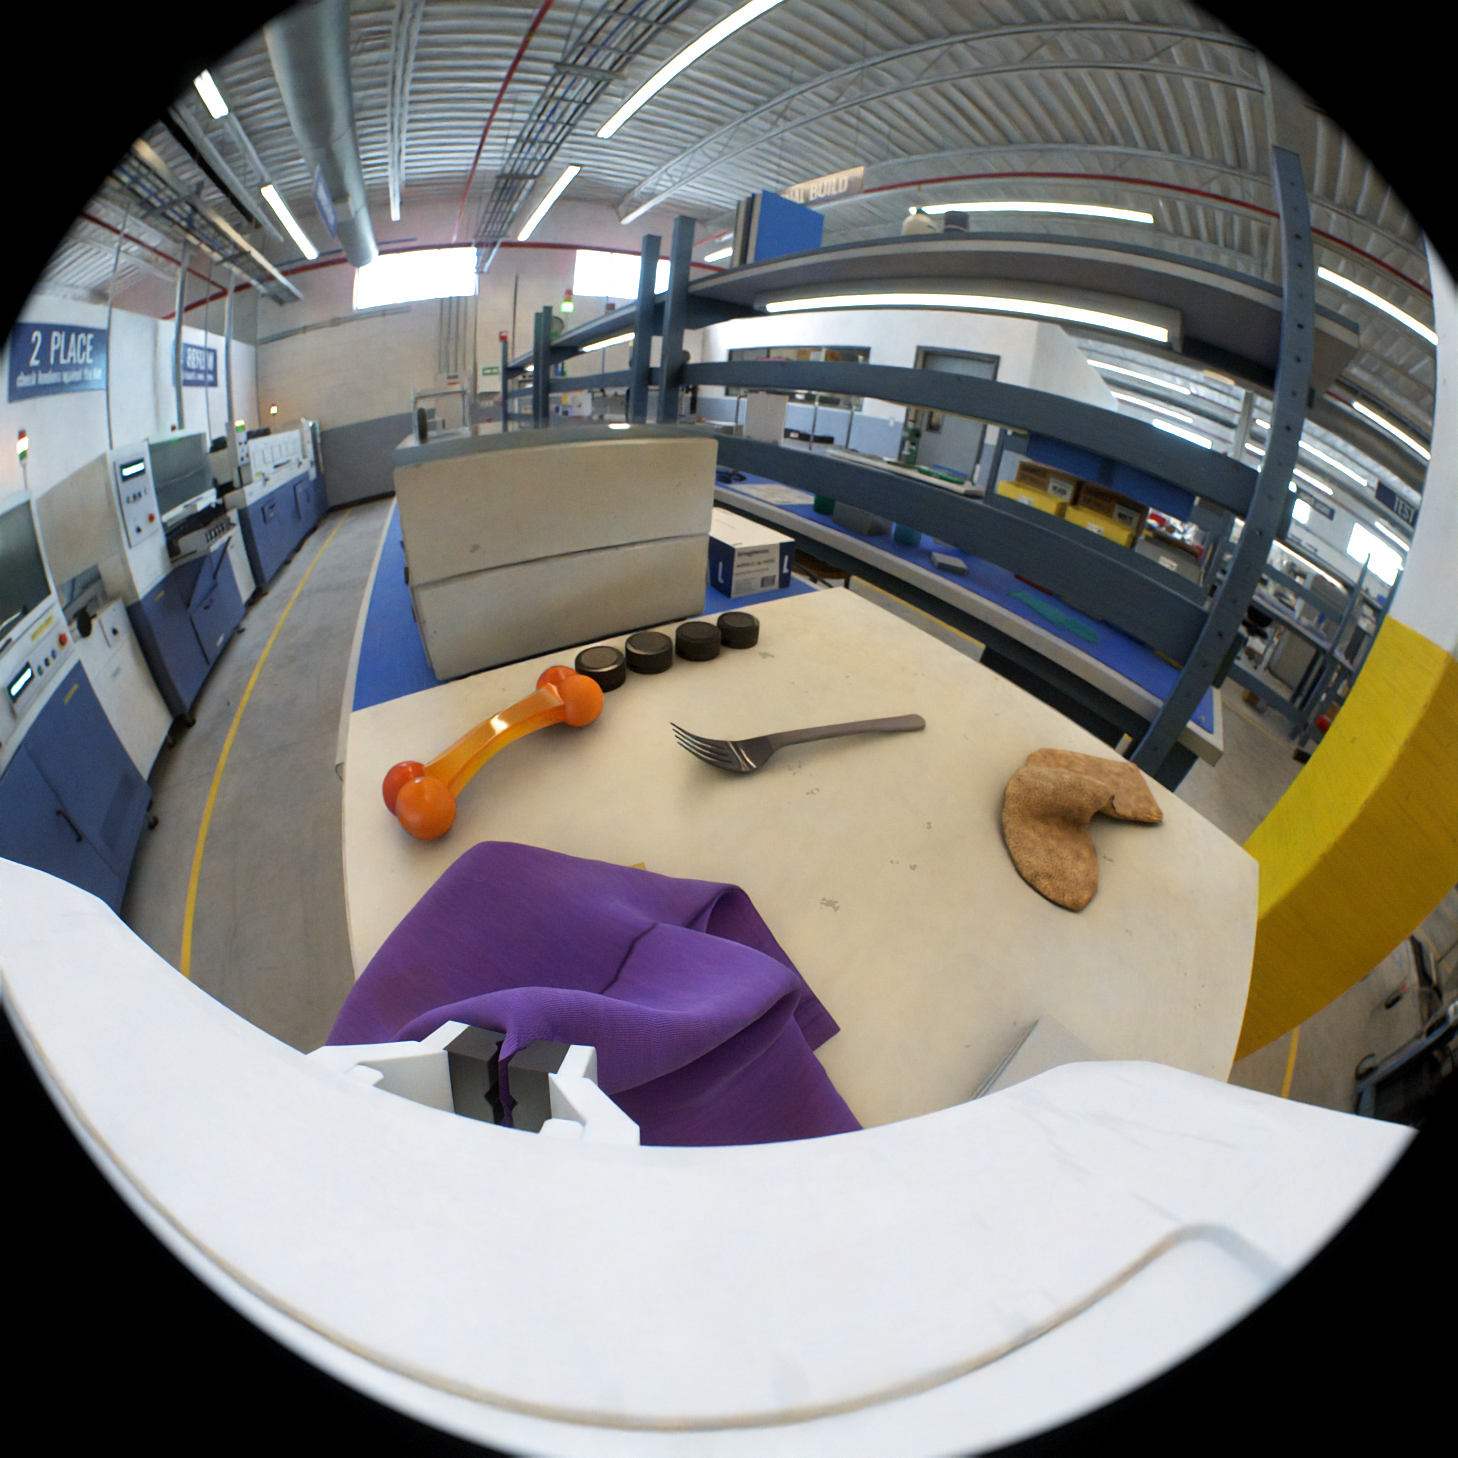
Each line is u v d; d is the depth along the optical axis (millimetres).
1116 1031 131
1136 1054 117
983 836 241
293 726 1391
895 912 199
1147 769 529
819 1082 126
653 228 4967
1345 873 144
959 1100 119
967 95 1309
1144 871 212
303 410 3577
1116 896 199
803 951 181
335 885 923
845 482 958
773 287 1039
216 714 1304
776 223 902
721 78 1609
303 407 3555
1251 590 348
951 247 545
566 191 3741
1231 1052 94
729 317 1308
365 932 146
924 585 875
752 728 308
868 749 300
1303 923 180
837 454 3139
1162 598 504
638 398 1513
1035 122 1321
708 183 3852
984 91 1177
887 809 257
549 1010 79
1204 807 1499
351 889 161
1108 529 1813
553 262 4568
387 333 3805
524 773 250
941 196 3242
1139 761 540
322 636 1996
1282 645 3176
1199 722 512
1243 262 1377
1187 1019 122
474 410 5249
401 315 3779
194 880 684
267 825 986
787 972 122
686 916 160
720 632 377
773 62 1348
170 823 776
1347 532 4024
